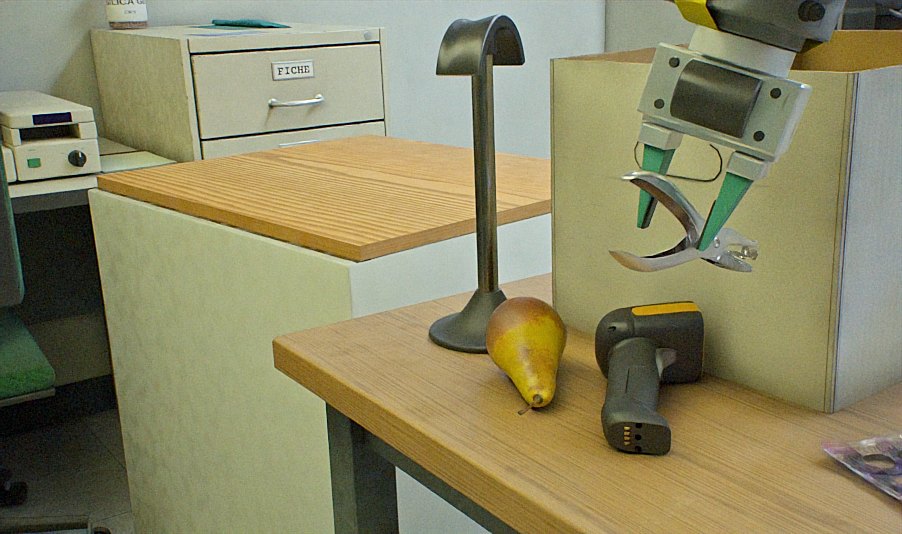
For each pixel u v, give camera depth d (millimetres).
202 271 1608
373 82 2382
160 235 1685
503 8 3298
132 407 1922
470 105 3305
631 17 3436
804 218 778
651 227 898
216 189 1713
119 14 2526
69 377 2768
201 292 1626
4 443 2670
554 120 967
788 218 789
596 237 954
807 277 787
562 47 3465
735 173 612
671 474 710
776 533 635
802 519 650
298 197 1630
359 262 1329
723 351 864
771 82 592
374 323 1038
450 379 887
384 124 2430
